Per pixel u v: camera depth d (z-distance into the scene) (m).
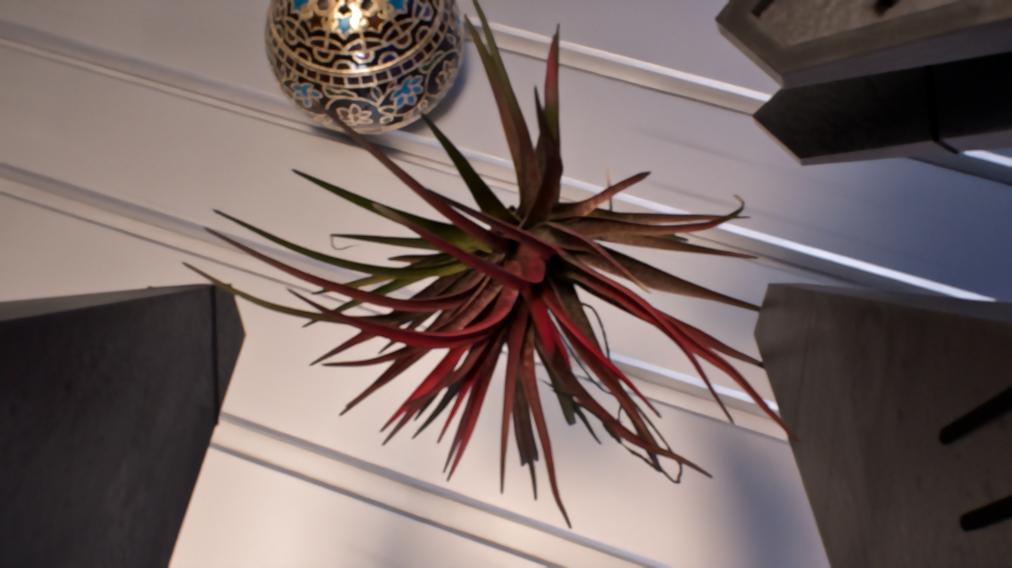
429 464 0.235
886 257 0.260
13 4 0.305
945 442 0.073
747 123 0.280
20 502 0.067
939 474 0.074
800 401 0.109
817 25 0.096
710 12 0.300
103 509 0.082
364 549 0.226
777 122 0.134
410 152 0.289
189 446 0.104
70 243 0.265
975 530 0.068
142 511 0.090
